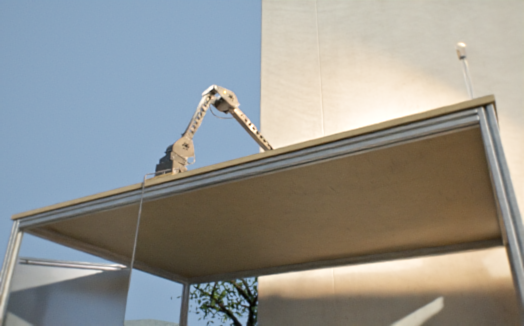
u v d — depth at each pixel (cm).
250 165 145.2
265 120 329.7
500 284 219.1
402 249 229.1
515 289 200.5
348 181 158.3
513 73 259.7
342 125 297.7
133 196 166.6
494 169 109.0
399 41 304.9
